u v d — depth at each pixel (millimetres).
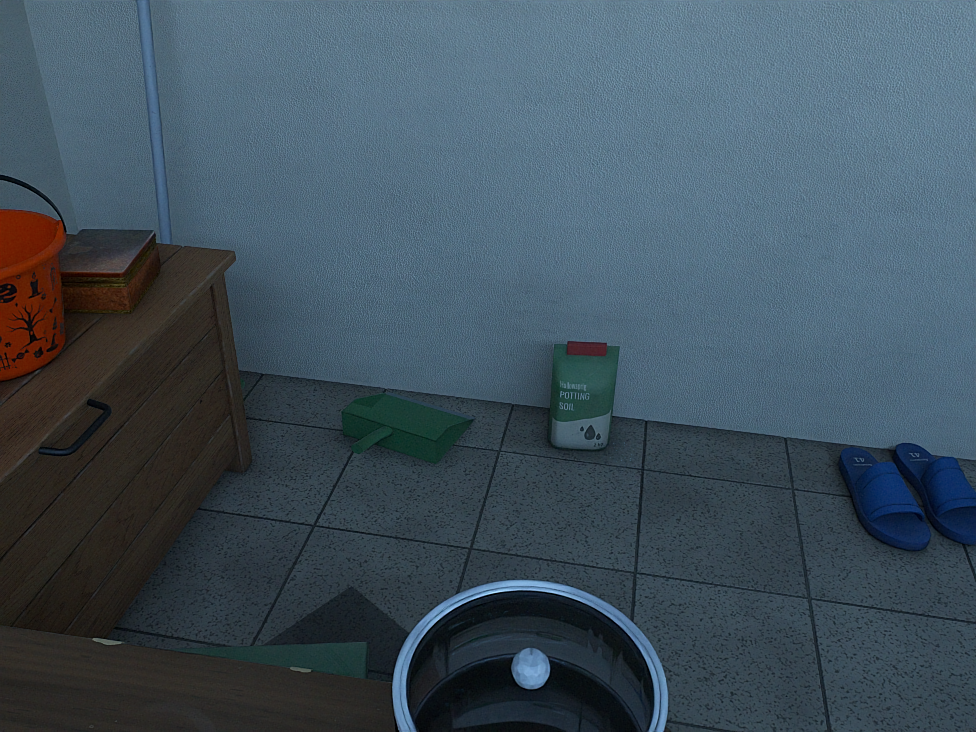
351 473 1836
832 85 1585
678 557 1652
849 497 1809
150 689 528
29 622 1204
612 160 1726
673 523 1729
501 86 1692
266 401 2048
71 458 1254
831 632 1509
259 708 519
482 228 1849
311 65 1738
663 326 1890
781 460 1903
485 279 1909
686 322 1875
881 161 1637
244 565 1612
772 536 1705
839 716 1370
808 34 1550
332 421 1988
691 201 1740
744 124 1647
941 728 1357
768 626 1517
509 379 2029
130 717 512
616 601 1558
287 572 1599
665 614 1535
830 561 1651
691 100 1642
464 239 1870
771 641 1490
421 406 2038
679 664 1447
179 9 1728
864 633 1509
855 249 1730
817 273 1768
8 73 1759
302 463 1861
